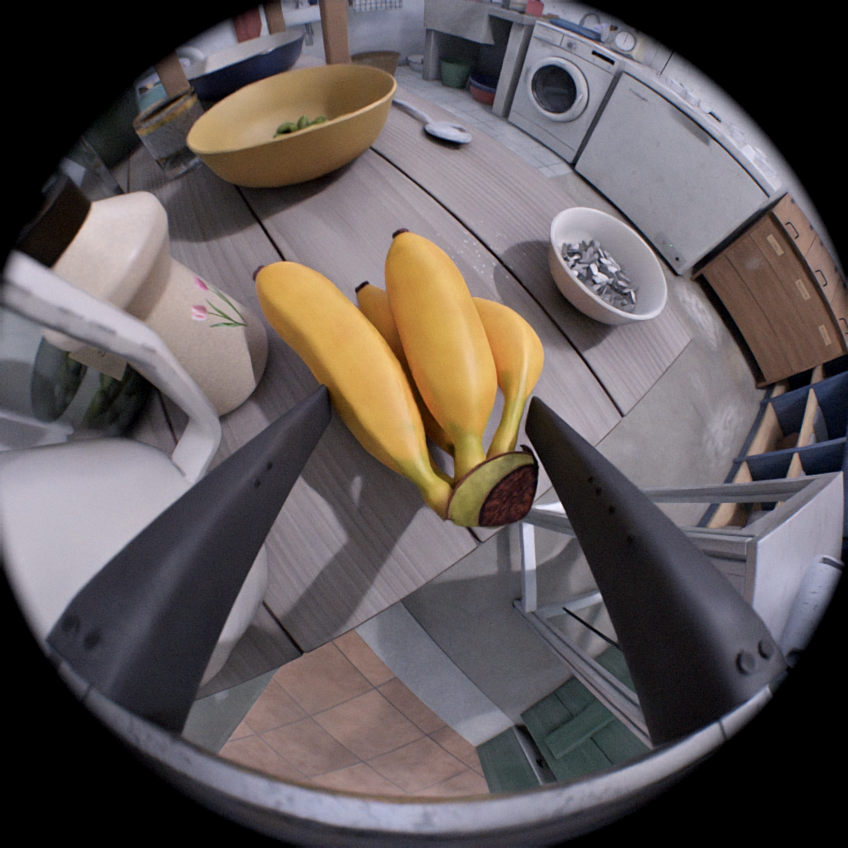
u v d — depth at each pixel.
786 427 1.061
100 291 0.057
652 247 1.360
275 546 0.161
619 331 0.203
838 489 0.200
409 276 0.127
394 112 0.250
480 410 0.119
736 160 0.584
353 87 0.189
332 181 0.218
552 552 1.012
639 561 0.051
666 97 0.622
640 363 0.199
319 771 0.746
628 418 1.130
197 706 0.136
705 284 1.355
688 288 1.324
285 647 0.149
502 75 1.217
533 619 0.780
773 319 0.940
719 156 0.639
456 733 0.839
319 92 0.195
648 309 0.174
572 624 0.957
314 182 0.217
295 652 0.148
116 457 0.080
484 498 0.108
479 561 0.996
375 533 0.167
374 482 0.173
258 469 0.072
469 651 0.925
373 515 0.169
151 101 0.294
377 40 1.377
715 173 0.718
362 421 0.119
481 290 0.201
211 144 0.168
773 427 1.100
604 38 0.750
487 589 0.977
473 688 0.888
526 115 1.381
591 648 0.936
